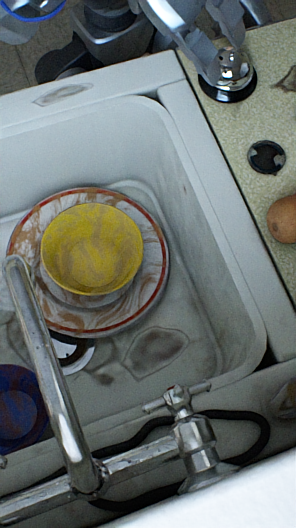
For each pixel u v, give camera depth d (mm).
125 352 884
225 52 781
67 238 889
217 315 845
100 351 882
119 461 526
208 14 2000
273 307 716
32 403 846
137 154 902
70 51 1056
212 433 538
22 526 625
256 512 309
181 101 799
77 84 798
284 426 673
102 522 634
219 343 884
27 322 490
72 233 892
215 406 676
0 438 827
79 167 890
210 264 797
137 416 668
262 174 778
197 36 658
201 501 310
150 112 803
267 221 728
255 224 764
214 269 787
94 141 846
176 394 524
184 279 925
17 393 849
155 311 906
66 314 862
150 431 658
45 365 479
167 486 637
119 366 877
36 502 511
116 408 858
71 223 879
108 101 794
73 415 472
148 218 912
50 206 911
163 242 900
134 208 919
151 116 809
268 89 820
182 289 919
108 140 856
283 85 823
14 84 1872
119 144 875
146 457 527
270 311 715
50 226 849
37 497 512
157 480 647
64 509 633
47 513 631
